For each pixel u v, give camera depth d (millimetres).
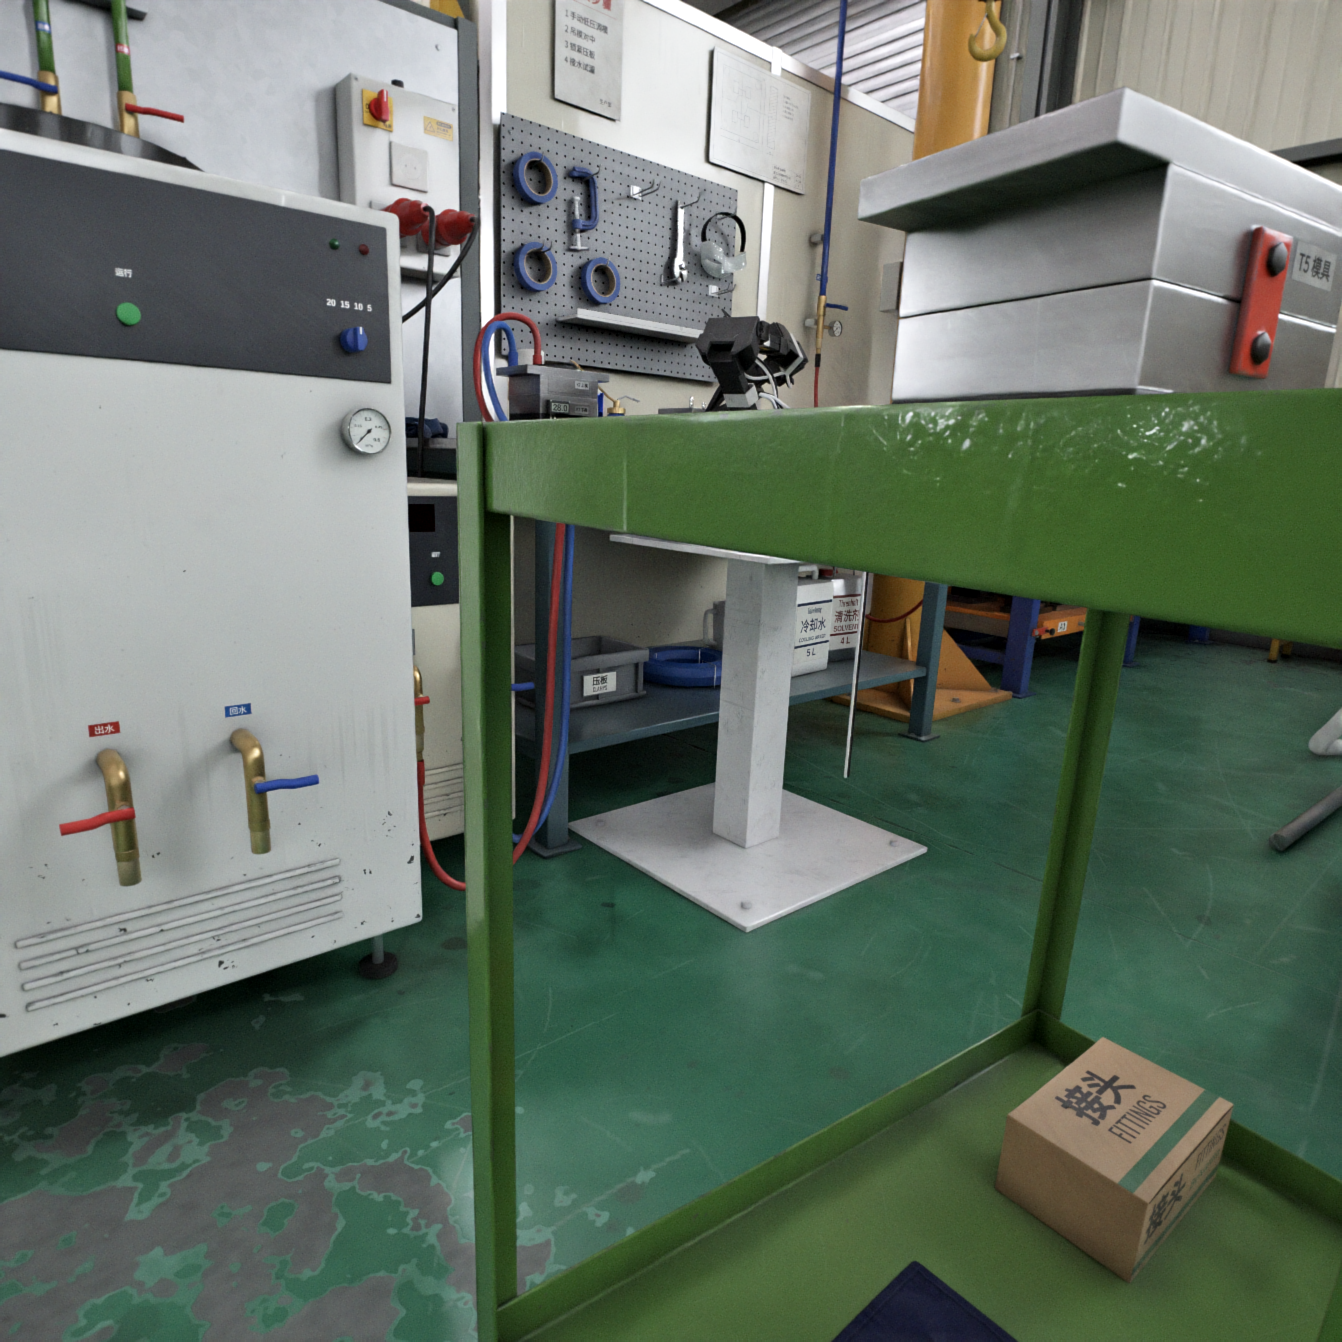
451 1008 1232
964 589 3547
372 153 1817
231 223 930
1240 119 4120
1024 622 3090
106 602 931
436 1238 864
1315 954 1463
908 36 5284
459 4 8738
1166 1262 696
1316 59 3864
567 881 1621
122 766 931
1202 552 165
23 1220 859
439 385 2115
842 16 2640
